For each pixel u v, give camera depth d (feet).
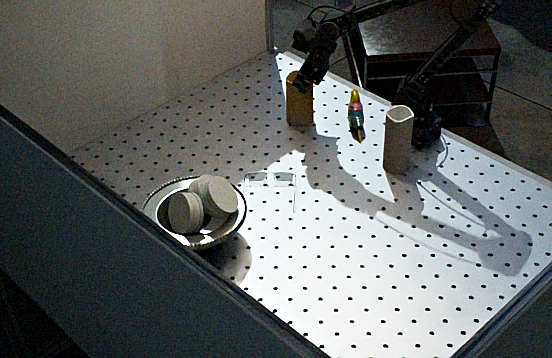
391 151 7.237
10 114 4.788
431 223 6.857
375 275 6.411
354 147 7.709
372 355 5.806
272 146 7.762
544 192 7.121
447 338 5.903
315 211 7.021
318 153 7.655
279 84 8.601
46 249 5.361
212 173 7.471
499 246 6.619
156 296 4.266
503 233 6.736
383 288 6.302
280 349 3.468
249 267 6.538
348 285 6.338
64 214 4.733
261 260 6.580
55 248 5.198
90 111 7.735
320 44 7.287
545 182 7.240
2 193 5.491
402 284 6.328
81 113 7.668
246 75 8.760
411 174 7.370
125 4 7.449
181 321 4.173
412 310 6.120
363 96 8.376
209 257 6.625
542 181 7.252
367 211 7.000
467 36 6.951
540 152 12.141
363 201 7.103
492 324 3.452
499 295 6.209
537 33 14.871
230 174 7.452
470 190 7.172
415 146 7.687
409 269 6.451
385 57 11.732
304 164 7.532
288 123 8.046
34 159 4.652
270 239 6.767
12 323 8.042
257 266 6.529
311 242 6.724
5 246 6.138
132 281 4.428
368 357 5.793
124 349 5.154
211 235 6.391
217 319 3.814
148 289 4.304
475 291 6.248
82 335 5.741
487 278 6.349
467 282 6.323
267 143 7.801
